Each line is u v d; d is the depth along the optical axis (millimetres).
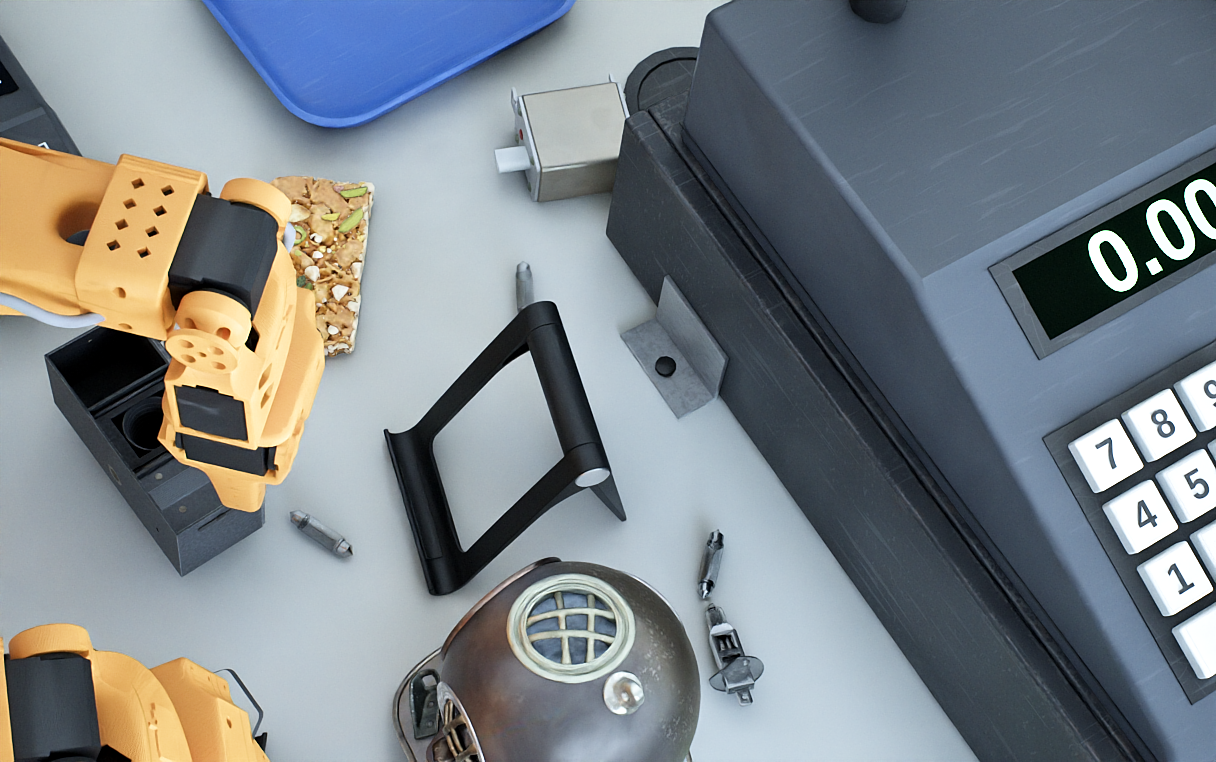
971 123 852
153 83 1050
